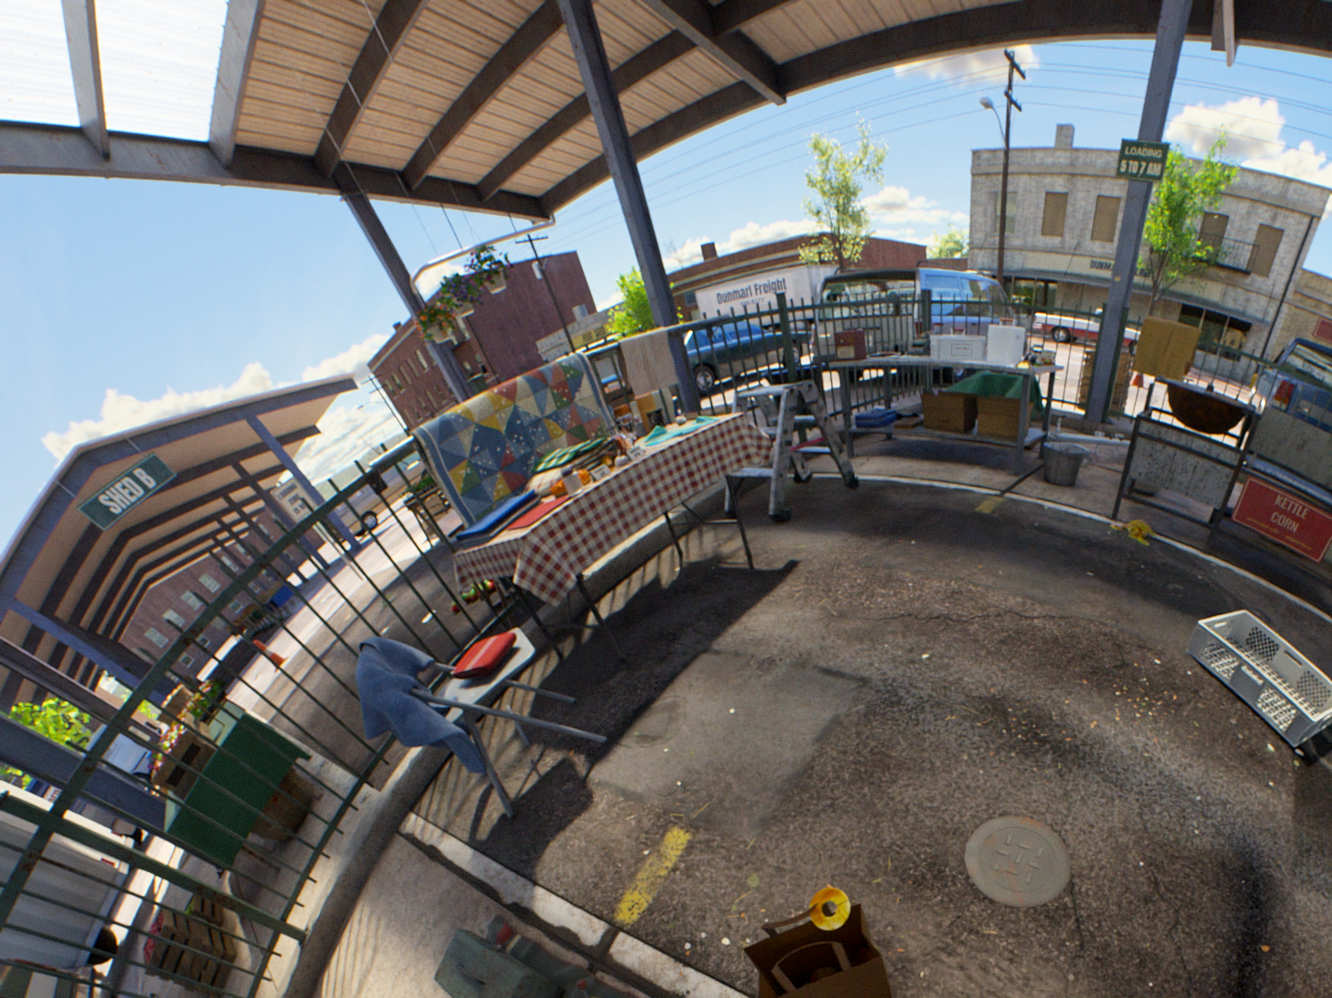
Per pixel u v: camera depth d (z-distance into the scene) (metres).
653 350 0.947
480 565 0.983
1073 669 1.512
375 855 1.386
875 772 1.373
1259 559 1.940
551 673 1.648
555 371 0.729
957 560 1.758
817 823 1.325
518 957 1.232
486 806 1.426
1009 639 1.562
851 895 1.258
